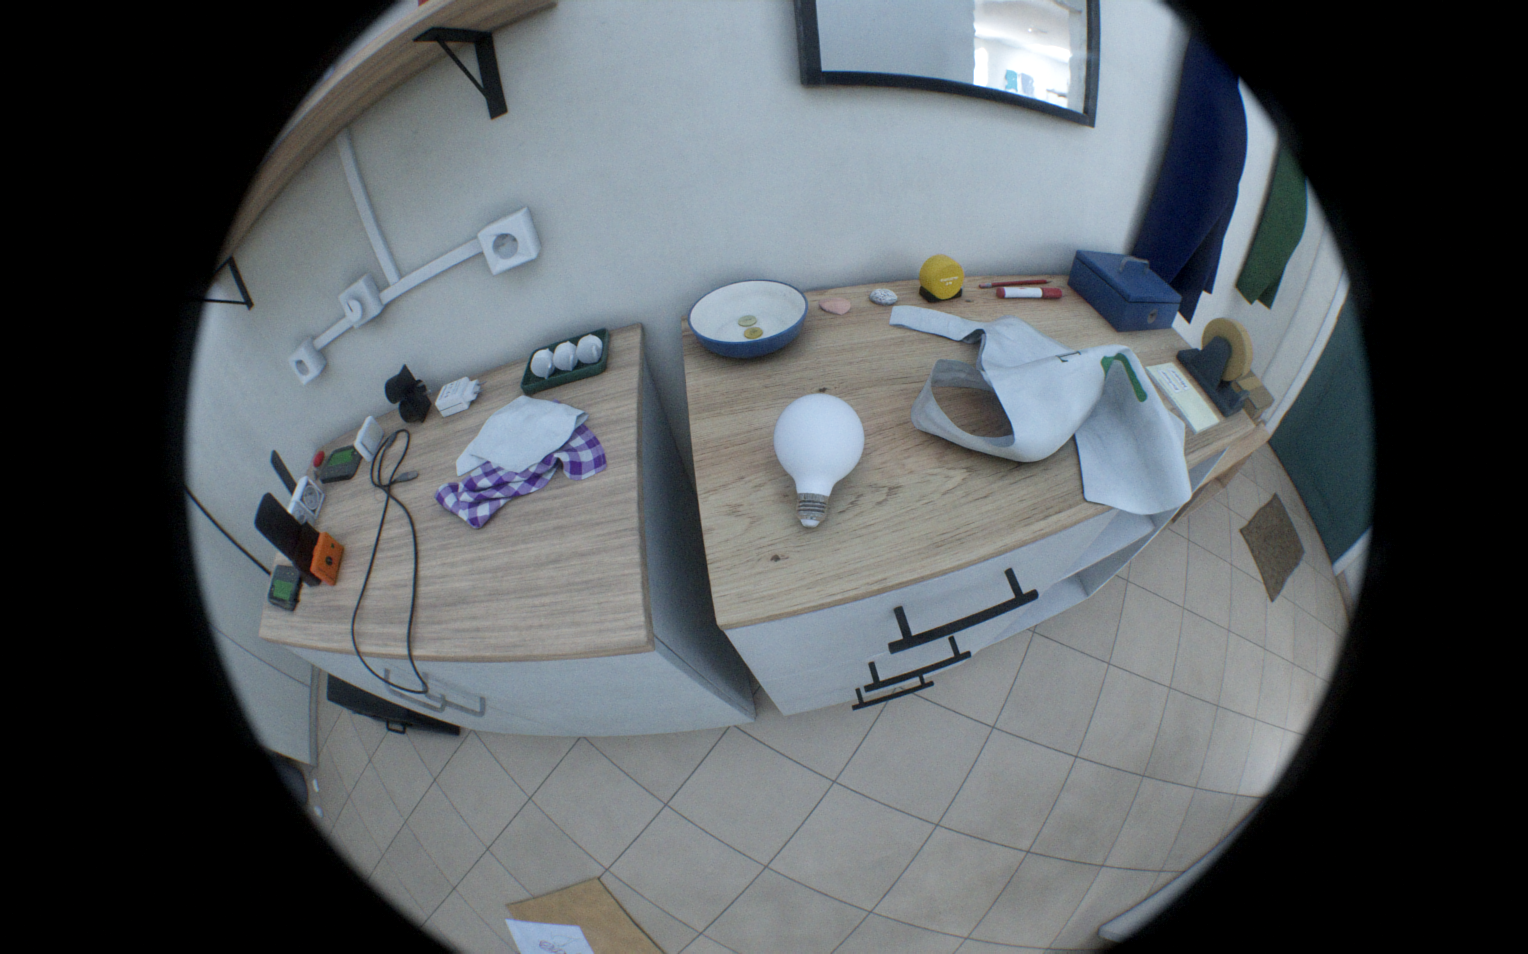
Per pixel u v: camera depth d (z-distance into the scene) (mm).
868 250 612
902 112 441
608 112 377
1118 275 538
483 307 526
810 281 639
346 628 318
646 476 532
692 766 921
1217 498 1200
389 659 351
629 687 483
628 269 558
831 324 580
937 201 557
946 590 407
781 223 556
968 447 414
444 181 360
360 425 581
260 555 719
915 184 533
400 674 404
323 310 388
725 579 367
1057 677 958
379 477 475
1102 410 433
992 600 502
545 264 513
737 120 427
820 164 494
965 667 1034
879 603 383
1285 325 983
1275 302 837
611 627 342
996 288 633
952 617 506
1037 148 482
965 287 634
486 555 391
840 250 605
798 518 400
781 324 577
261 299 286
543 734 866
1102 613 1047
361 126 225
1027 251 643
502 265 457
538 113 346
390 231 370
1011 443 422
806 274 628
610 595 361
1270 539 992
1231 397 428
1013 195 553
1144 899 338
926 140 477
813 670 552
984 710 945
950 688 1003
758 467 439
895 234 596
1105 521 411
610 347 594
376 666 377
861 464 432
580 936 502
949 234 605
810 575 364
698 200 505
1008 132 463
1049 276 668
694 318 551
